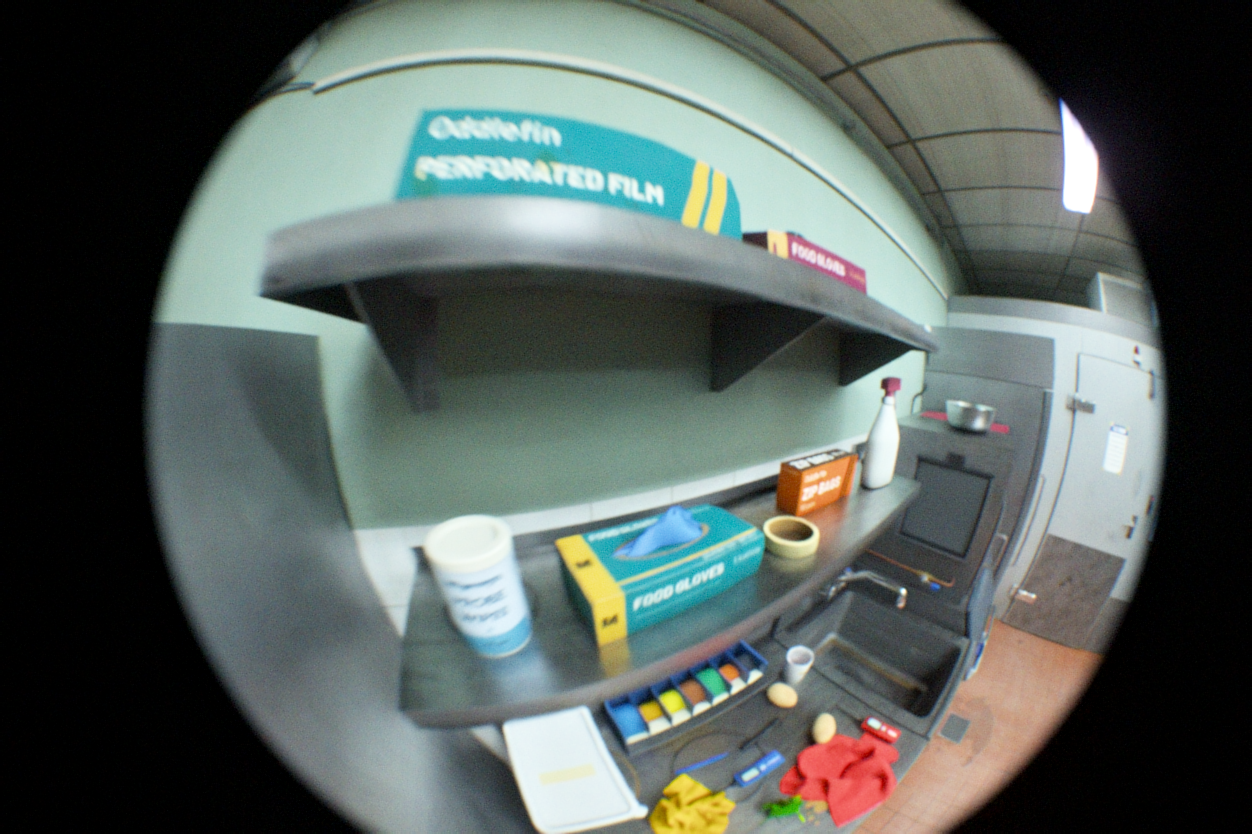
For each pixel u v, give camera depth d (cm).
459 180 16.3
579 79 33.4
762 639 80.3
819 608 90.1
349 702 10.9
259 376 11.9
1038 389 67.5
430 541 22.7
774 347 42.6
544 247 15.1
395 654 27.3
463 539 24.7
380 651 23.4
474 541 24.7
